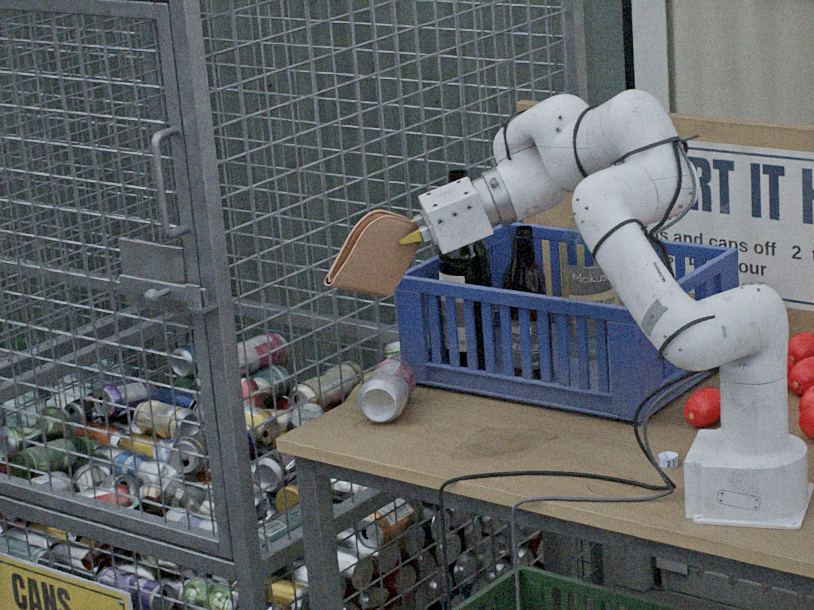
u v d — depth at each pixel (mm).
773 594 3957
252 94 4382
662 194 2389
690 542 2387
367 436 2758
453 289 2827
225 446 2847
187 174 2736
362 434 2767
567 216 3138
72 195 4874
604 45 3784
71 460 3642
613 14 3763
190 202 2748
